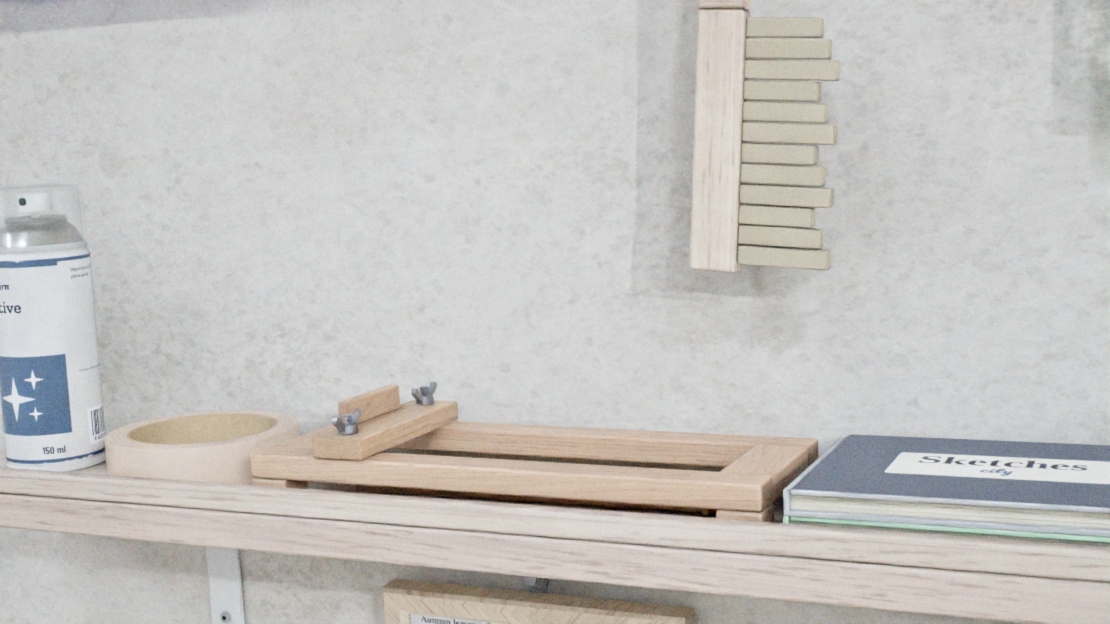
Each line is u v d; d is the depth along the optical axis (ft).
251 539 2.279
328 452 2.255
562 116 2.420
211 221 2.735
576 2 2.383
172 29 2.713
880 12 2.189
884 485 1.944
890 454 2.115
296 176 2.646
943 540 1.841
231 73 2.673
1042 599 1.799
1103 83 2.077
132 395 2.866
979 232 2.173
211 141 2.711
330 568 2.729
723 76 2.148
